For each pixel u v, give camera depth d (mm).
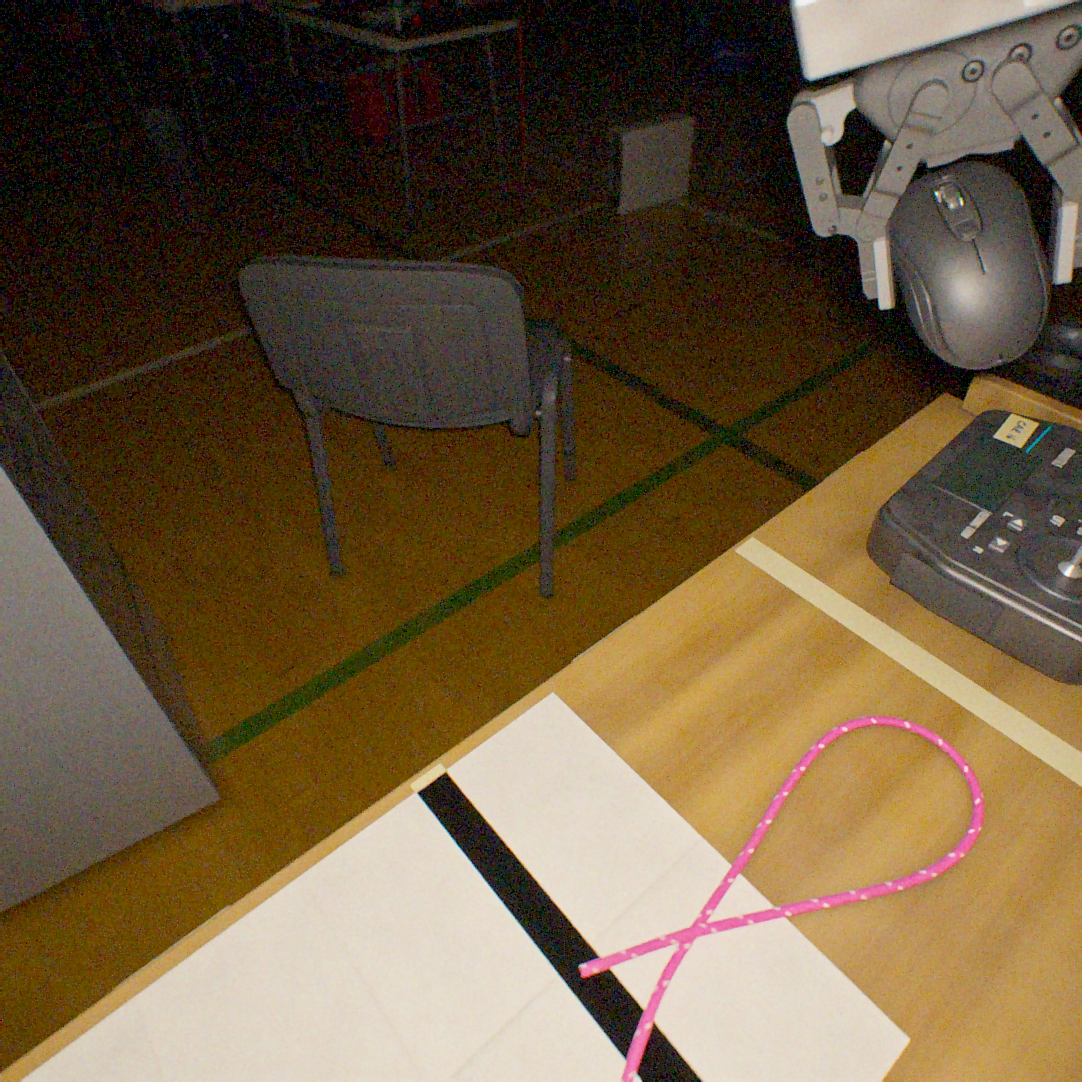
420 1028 292
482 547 1853
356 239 3224
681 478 2028
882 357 2453
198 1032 292
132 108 4571
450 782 368
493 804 359
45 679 1026
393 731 1485
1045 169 3680
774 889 328
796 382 2355
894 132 313
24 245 3258
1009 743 377
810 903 319
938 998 296
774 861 337
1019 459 467
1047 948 309
